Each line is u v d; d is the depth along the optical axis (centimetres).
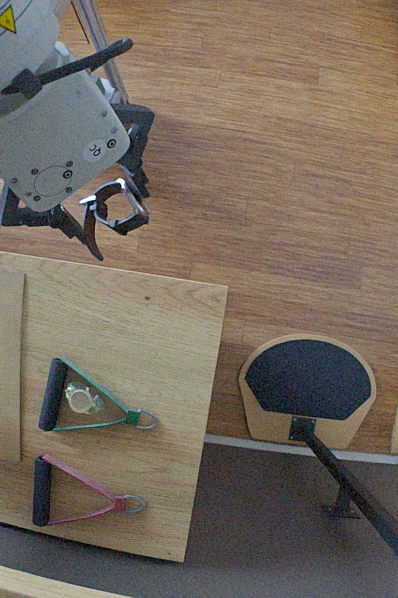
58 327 64.5
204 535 74.8
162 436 63.2
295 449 144.1
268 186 155.6
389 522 68.3
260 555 69.7
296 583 61.6
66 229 34.5
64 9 89.7
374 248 153.6
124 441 63.1
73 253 154.4
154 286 64.8
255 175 155.9
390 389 149.9
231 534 76.7
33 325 64.5
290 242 154.0
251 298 152.7
